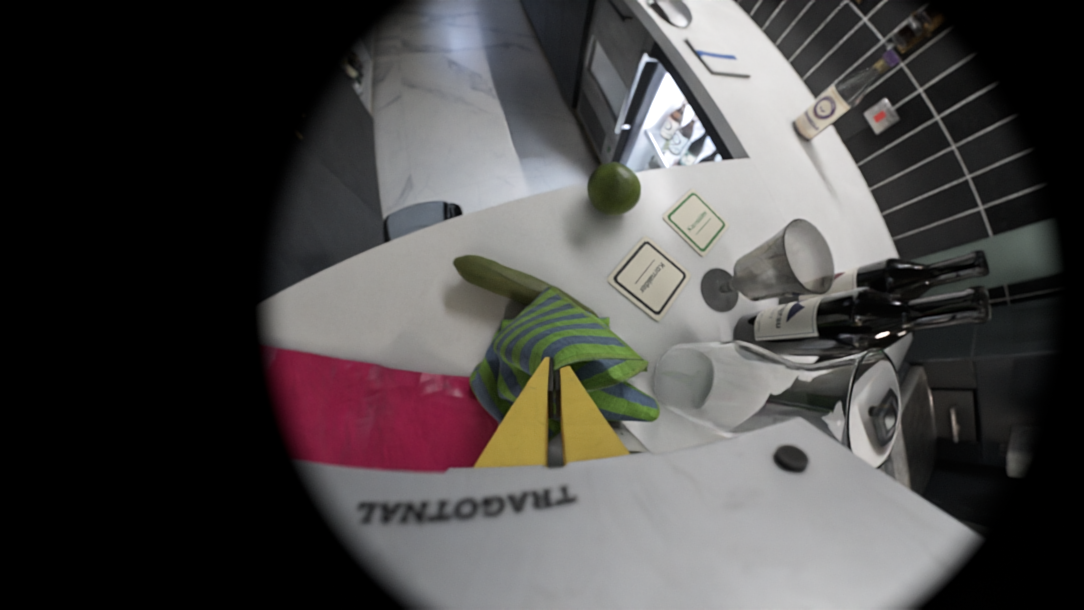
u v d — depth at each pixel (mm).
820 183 597
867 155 695
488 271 240
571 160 1294
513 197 1139
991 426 370
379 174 879
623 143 967
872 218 702
